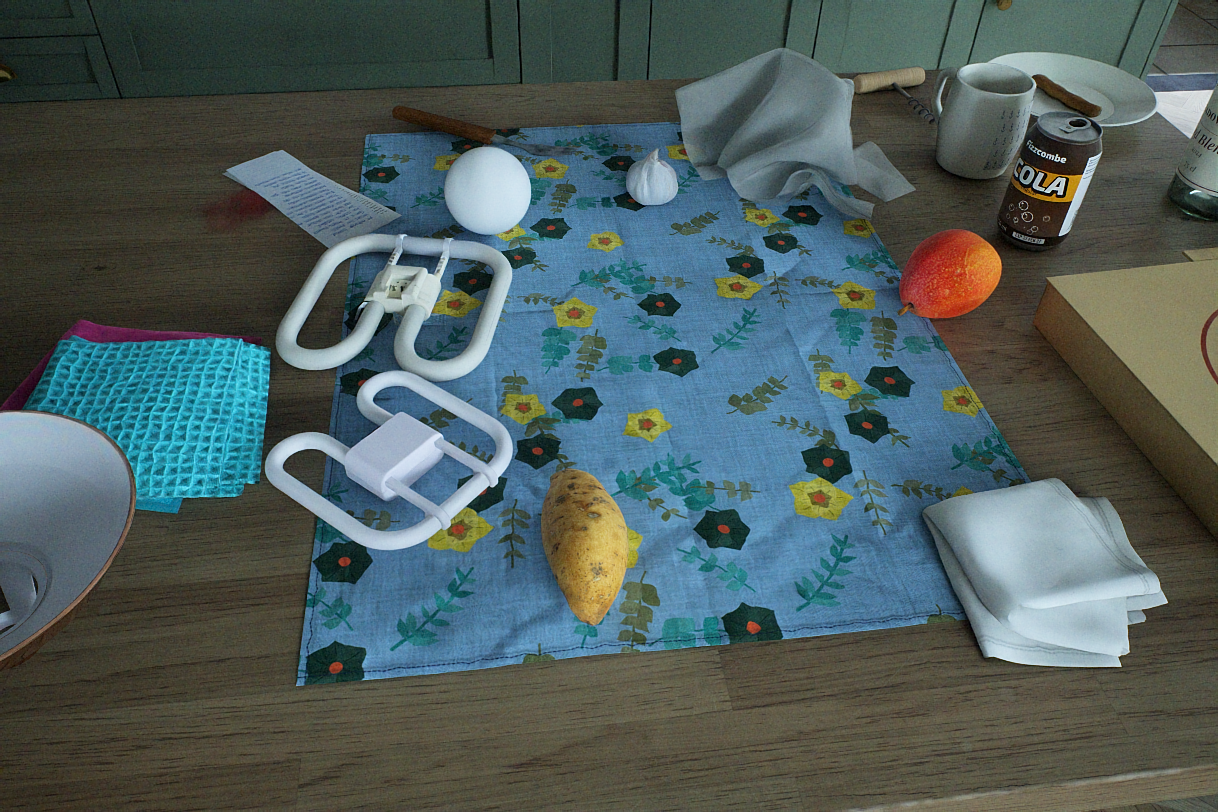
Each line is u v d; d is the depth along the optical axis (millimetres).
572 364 759
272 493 654
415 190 950
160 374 696
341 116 1067
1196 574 618
